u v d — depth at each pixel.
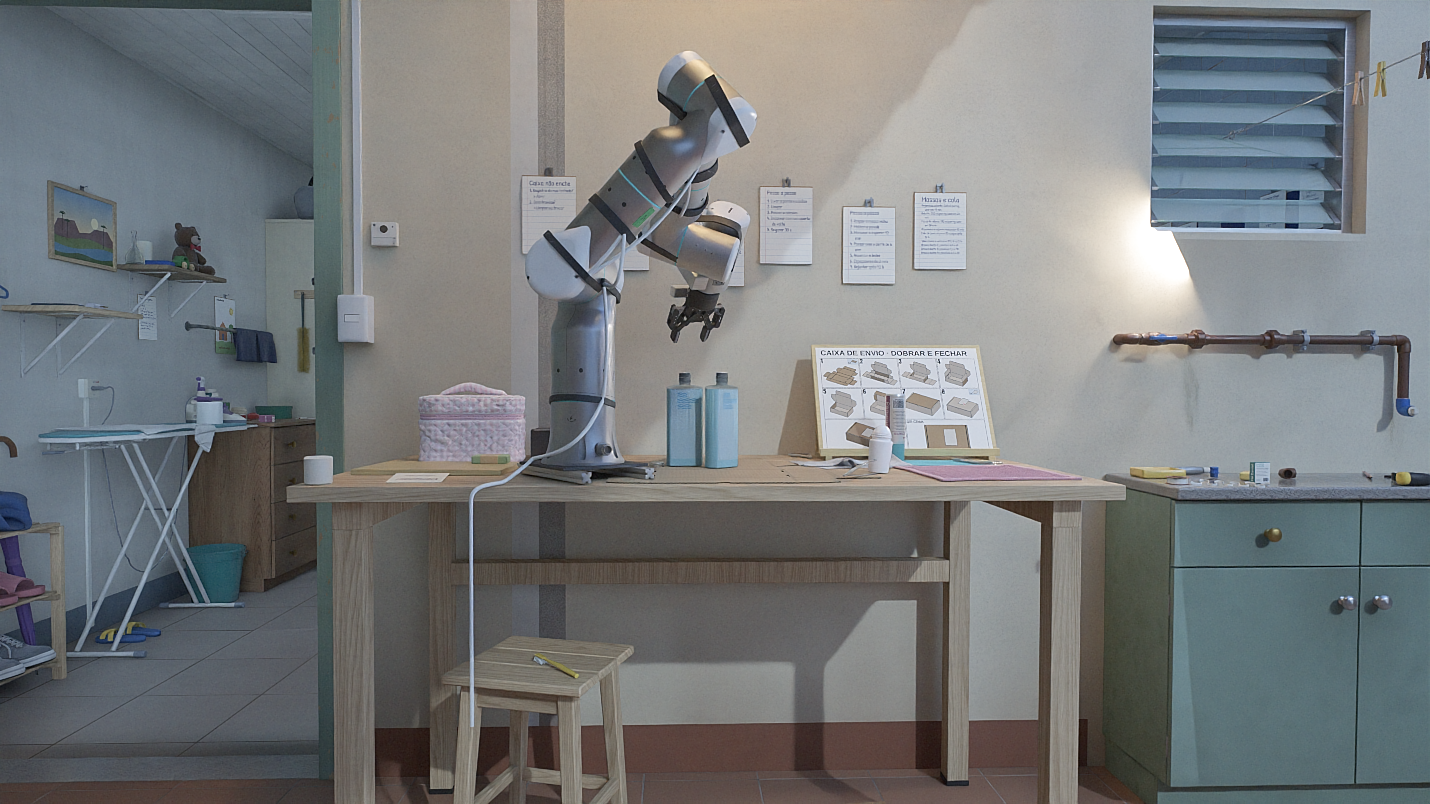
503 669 1.797
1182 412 2.382
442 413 2.005
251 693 2.951
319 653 2.291
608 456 1.671
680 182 1.572
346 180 2.272
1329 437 2.401
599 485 1.575
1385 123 2.384
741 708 2.353
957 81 2.332
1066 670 1.649
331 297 2.267
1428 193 2.394
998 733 2.384
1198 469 2.340
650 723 2.344
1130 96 2.352
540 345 2.305
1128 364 2.372
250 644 3.515
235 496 4.392
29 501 3.313
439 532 2.203
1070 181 2.352
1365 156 2.391
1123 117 2.353
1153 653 2.138
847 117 2.322
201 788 2.251
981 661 2.377
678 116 1.574
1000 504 1.905
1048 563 1.658
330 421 2.276
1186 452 2.385
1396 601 2.078
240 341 4.732
